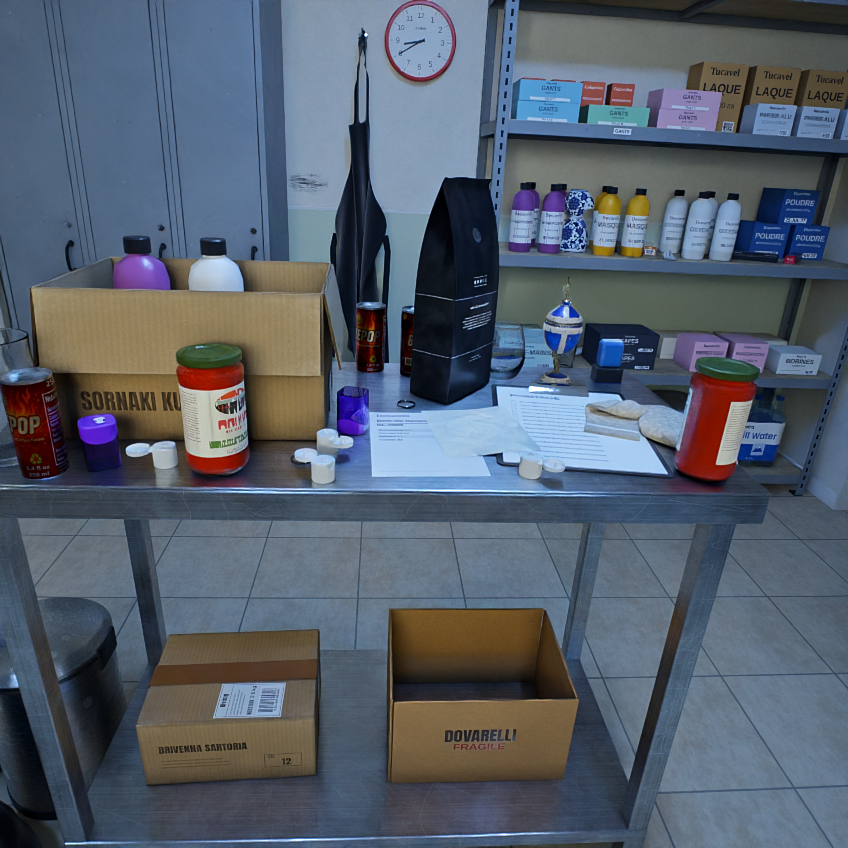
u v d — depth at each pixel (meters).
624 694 1.583
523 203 2.164
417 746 1.078
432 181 2.444
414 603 1.880
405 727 1.058
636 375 2.372
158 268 0.908
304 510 0.731
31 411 0.677
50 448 0.703
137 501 0.714
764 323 2.751
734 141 2.060
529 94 2.020
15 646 0.826
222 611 1.808
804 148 2.080
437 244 0.934
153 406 0.805
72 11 1.771
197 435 0.710
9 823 0.975
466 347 0.983
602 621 1.840
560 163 2.444
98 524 2.197
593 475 0.785
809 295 2.702
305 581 1.954
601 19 2.255
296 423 0.832
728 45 2.310
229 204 2.002
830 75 2.210
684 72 2.339
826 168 2.487
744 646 1.763
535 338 2.401
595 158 2.443
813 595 1.995
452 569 2.047
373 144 2.380
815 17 2.209
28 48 1.800
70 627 1.181
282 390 0.813
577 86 2.021
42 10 1.765
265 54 1.906
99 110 1.875
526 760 1.108
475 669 1.325
